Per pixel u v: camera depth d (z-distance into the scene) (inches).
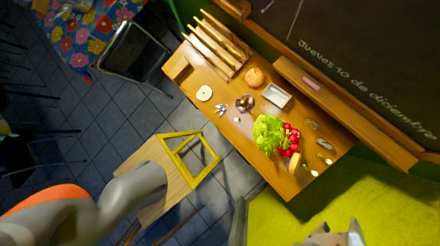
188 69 26.98
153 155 30.15
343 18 8.70
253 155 23.02
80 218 15.74
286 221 28.21
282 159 21.91
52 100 83.53
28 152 58.96
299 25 11.70
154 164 28.85
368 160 24.57
